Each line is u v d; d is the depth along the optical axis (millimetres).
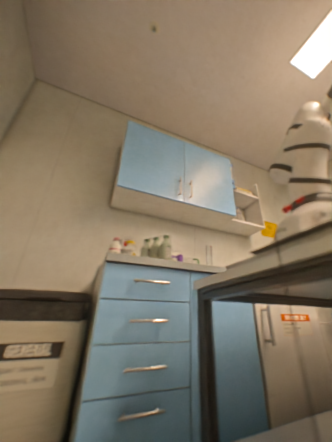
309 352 1237
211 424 660
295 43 1625
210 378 724
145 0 1406
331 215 532
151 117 2195
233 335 1062
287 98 2019
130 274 954
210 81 1874
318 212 514
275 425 973
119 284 915
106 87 1917
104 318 838
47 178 1531
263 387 1046
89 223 1536
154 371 842
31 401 784
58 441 781
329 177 2725
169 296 994
